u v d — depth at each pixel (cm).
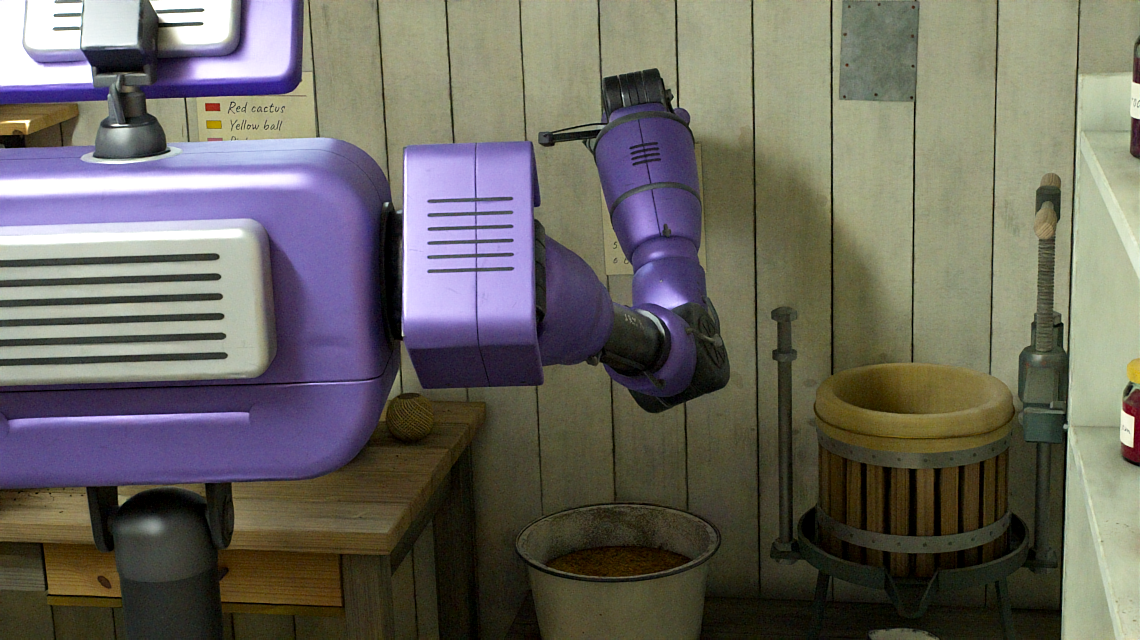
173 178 180.9
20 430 186.6
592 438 324.7
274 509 277.9
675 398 235.4
